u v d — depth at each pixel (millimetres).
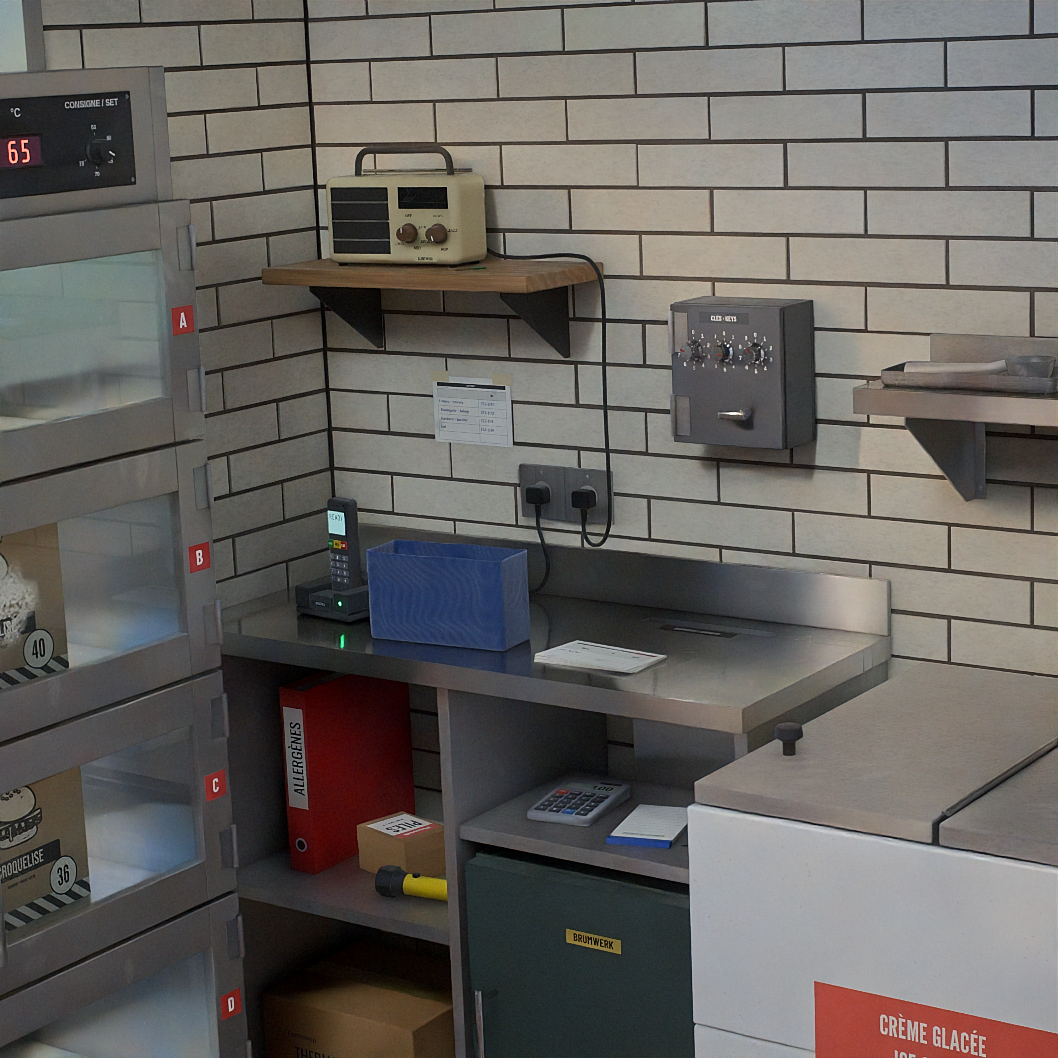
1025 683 3156
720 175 3379
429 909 3514
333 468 3911
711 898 2812
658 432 3521
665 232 3454
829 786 2766
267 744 3753
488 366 3681
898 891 2661
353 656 3390
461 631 3375
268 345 3754
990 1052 2630
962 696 3108
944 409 2975
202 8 3569
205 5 3573
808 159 3293
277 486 3798
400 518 3842
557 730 3560
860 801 2708
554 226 3560
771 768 2842
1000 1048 2622
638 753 3528
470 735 3380
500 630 3343
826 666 3203
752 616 3469
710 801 2795
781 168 3320
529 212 3582
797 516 3410
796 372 3303
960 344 3193
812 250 3317
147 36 3480
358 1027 3664
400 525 3844
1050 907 2554
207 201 3618
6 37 3305
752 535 3461
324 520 3901
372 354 3811
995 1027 2620
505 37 3547
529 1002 3345
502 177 3603
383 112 3707
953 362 3088
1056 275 3115
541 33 3509
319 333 3851
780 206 3333
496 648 3353
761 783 2787
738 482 3458
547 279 3404
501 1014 3380
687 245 3432
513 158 3580
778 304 3283
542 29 3507
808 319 3319
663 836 3261
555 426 3628
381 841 3643
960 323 3207
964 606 3282
